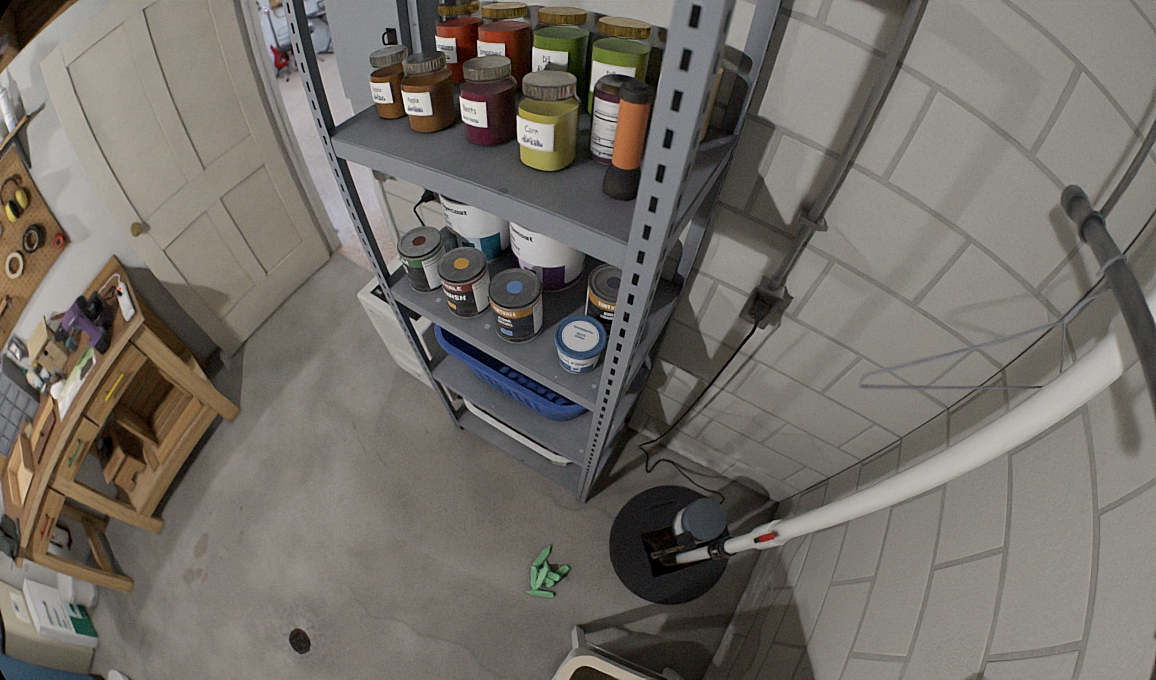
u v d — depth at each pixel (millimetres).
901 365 256
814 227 669
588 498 1620
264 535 1328
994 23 248
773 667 884
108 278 956
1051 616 227
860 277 721
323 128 553
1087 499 267
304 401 1710
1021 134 334
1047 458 398
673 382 1360
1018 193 399
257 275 1756
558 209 478
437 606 1313
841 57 447
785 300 873
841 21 402
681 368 1279
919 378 796
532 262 878
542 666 1227
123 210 859
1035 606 270
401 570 1371
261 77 1212
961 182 463
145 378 1218
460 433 1723
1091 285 366
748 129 630
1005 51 266
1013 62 268
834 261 732
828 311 826
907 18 322
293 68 4187
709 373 1222
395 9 606
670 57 266
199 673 837
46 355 591
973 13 261
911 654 474
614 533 1540
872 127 502
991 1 226
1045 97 262
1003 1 211
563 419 1200
